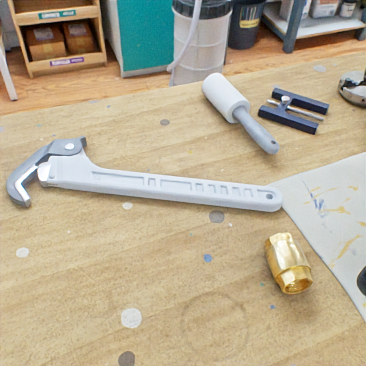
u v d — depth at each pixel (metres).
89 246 0.551
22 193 0.595
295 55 2.670
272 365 0.449
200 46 1.844
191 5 1.724
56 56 2.386
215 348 0.460
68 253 0.543
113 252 0.546
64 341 0.460
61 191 0.621
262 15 2.858
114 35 2.332
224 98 0.734
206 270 0.530
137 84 2.377
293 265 0.485
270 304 0.499
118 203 0.607
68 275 0.519
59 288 0.506
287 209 0.607
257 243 0.563
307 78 0.872
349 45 2.782
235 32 2.613
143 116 0.761
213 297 0.503
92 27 2.619
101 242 0.556
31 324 0.473
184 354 0.454
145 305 0.493
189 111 0.777
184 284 0.515
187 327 0.476
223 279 0.522
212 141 0.716
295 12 2.491
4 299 0.494
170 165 0.669
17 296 0.497
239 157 0.688
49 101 2.228
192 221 0.587
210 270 0.530
